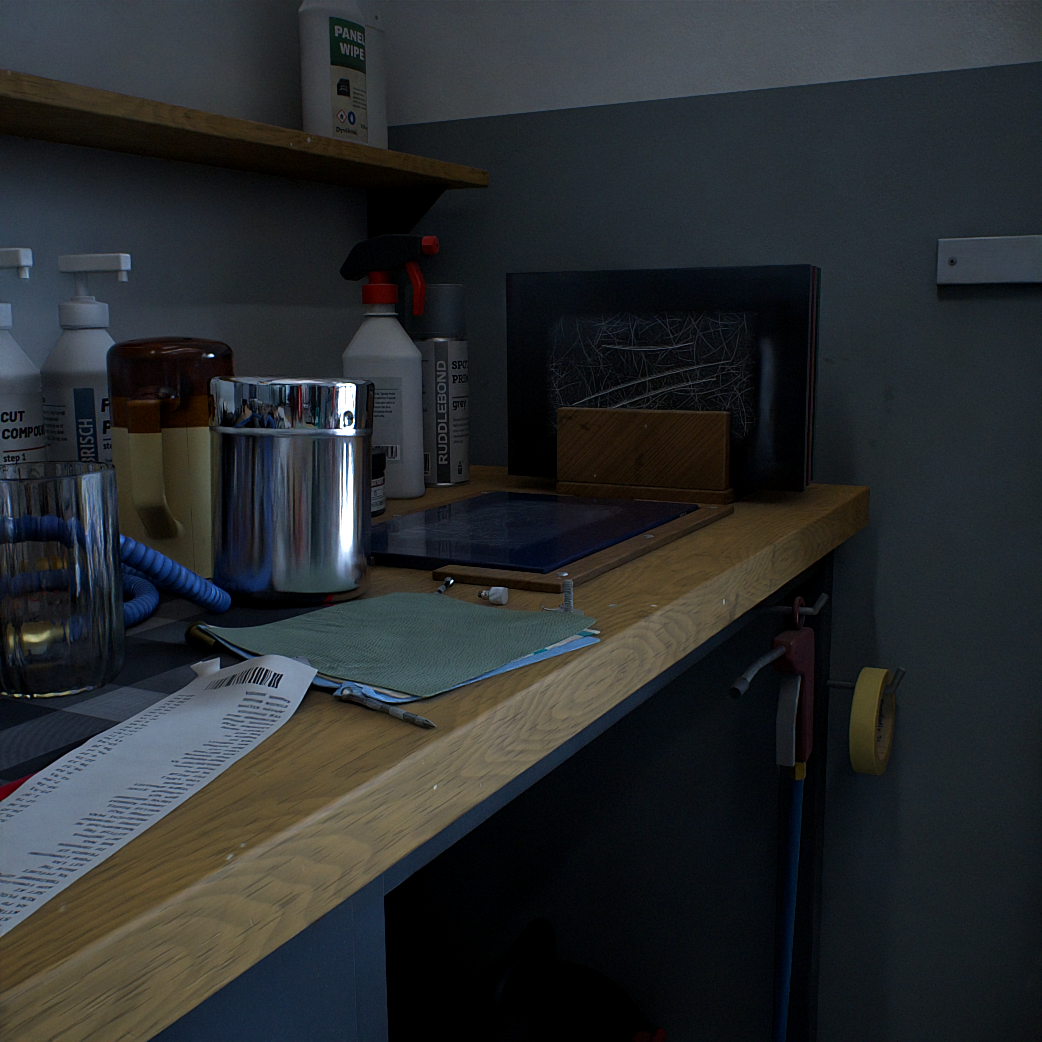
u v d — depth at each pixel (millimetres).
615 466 1132
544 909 1515
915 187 1180
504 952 1555
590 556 831
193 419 778
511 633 643
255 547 695
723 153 1264
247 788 441
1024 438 1168
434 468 1227
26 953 327
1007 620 1202
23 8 956
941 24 1147
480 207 1407
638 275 1116
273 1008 433
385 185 1333
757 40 1230
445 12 1390
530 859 1514
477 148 1397
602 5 1301
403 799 467
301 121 1270
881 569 1253
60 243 1005
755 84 1237
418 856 548
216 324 1178
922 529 1227
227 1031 411
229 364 800
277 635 630
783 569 939
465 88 1393
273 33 1221
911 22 1159
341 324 1357
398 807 465
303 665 549
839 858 1322
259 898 393
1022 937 1242
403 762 468
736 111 1251
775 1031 1010
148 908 352
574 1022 1191
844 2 1185
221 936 378
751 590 865
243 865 385
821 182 1221
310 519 695
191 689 546
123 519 795
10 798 431
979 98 1141
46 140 981
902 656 1256
